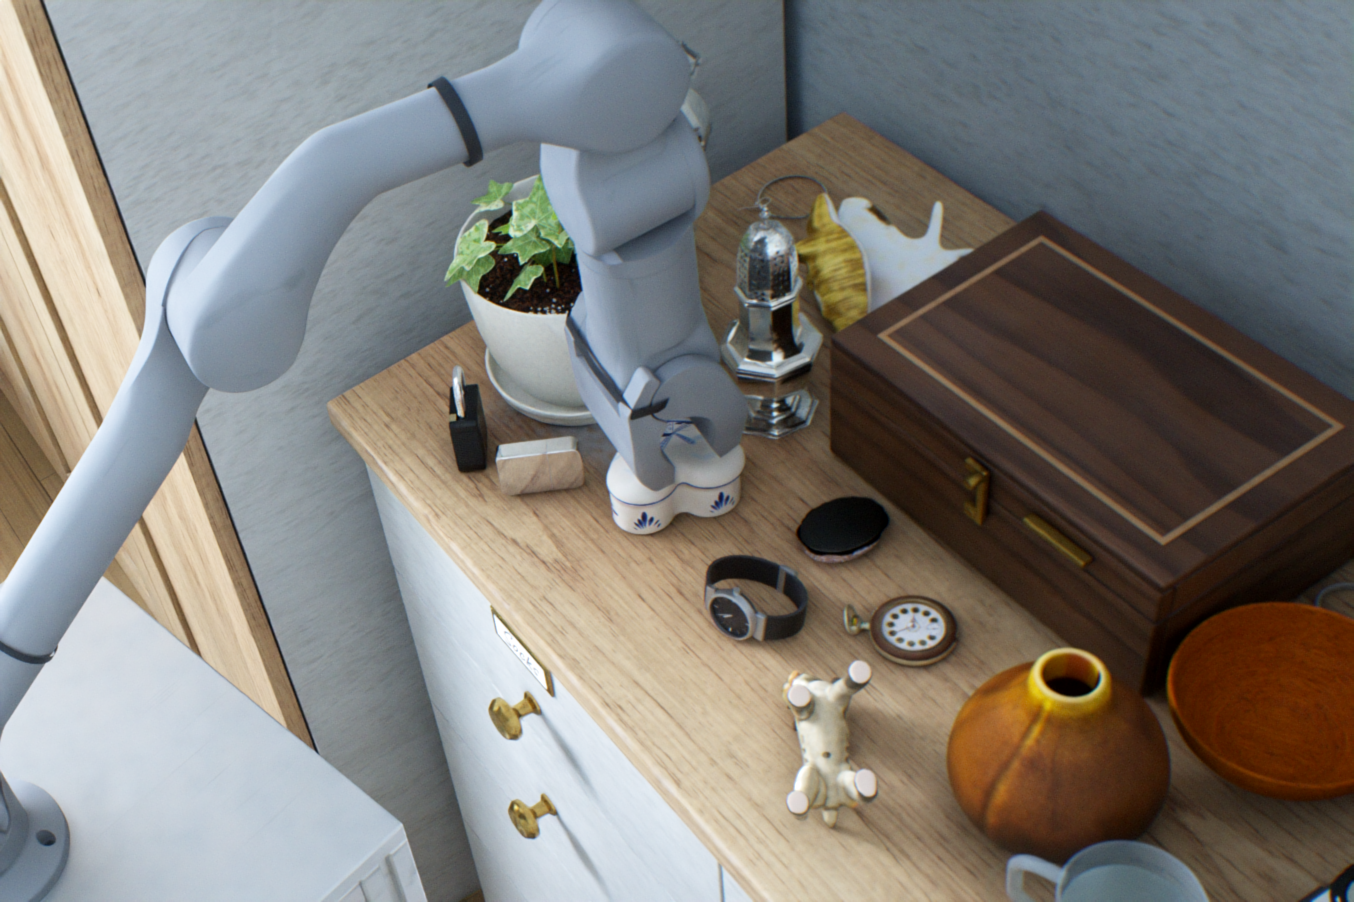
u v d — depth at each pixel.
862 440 1.152
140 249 1.287
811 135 1.407
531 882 1.632
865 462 1.163
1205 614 0.994
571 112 0.889
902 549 1.139
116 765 1.199
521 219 1.169
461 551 1.233
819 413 1.227
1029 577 1.060
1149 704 1.027
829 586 1.136
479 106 0.891
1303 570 1.021
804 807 0.983
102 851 1.158
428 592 1.428
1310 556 1.014
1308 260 1.089
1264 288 1.134
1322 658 0.987
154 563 2.014
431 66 1.302
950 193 1.327
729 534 1.182
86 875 1.150
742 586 1.153
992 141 1.305
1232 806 0.976
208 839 1.143
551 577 1.198
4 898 1.137
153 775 1.186
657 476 1.124
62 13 1.146
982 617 1.092
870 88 1.406
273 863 1.119
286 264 0.891
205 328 0.900
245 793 1.158
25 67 1.196
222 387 0.928
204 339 0.904
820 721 1.024
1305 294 1.106
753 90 1.462
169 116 1.229
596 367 1.078
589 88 0.881
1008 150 1.294
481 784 1.613
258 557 1.539
